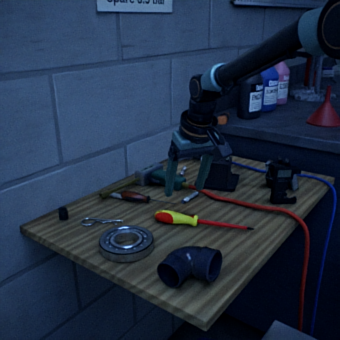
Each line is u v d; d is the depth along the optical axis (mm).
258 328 1497
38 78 819
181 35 1186
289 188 1021
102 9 909
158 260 728
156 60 1119
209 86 600
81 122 942
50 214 907
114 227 804
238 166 1190
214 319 601
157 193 1010
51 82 848
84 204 955
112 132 1038
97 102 970
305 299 1323
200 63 1307
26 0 758
